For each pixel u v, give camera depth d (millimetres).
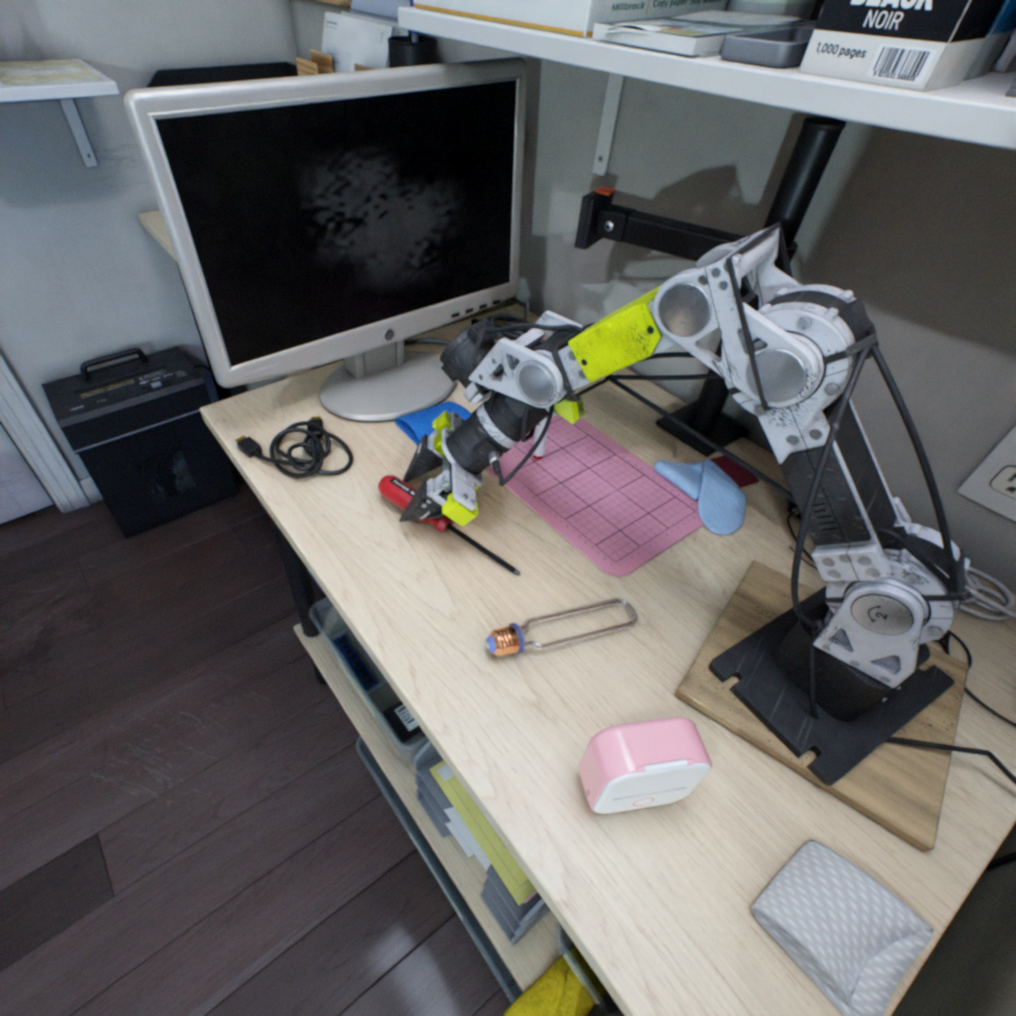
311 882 1067
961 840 455
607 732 422
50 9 1121
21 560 1583
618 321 441
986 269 554
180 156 566
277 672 1364
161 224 1330
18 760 1210
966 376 599
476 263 838
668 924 410
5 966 979
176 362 1542
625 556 647
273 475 733
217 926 1018
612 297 923
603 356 467
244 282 663
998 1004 375
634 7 532
